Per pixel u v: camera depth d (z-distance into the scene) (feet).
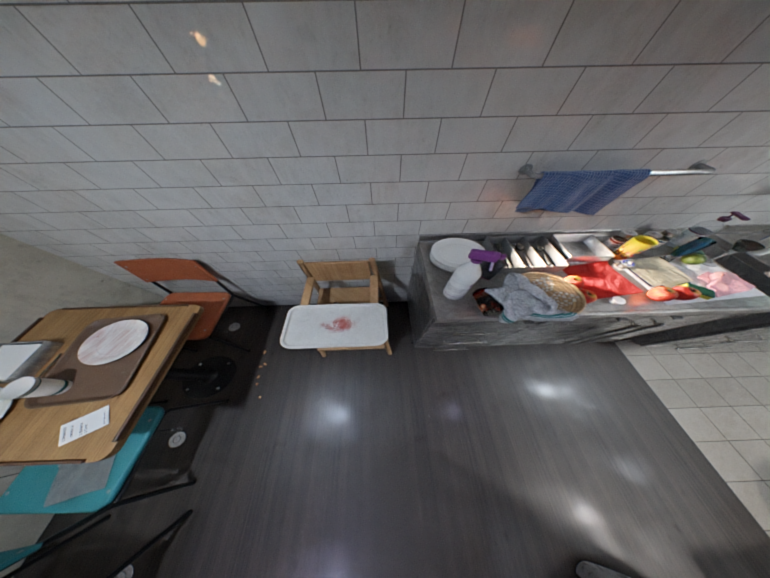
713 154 2.285
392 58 1.536
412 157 2.210
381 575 2.959
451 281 2.398
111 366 2.664
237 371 4.781
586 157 2.270
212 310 4.201
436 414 4.200
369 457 3.785
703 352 4.947
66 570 3.017
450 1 1.315
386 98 1.749
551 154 2.228
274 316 5.706
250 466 3.724
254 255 3.724
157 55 1.485
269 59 1.521
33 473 2.652
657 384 4.513
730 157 2.323
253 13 1.333
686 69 1.643
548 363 4.820
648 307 2.589
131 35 1.399
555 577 2.932
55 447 2.150
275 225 3.060
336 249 3.639
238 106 1.766
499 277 2.932
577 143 2.132
